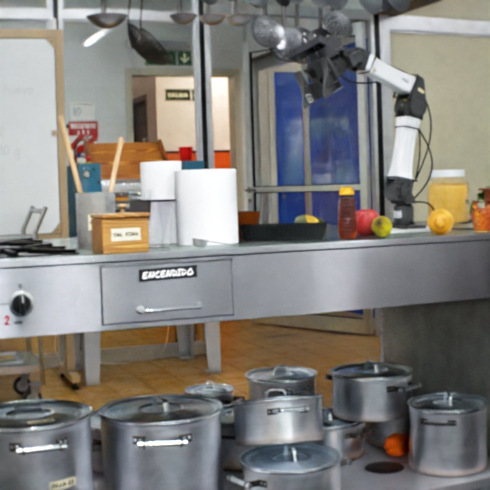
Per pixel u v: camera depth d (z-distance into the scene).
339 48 2.803
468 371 3.067
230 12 6.037
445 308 3.181
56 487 2.327
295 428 2.661
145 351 5.943
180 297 2.369
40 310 2.249
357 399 2.977
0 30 4.972
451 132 6.694
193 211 2.539
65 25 8.030
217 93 10.343
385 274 2.580
